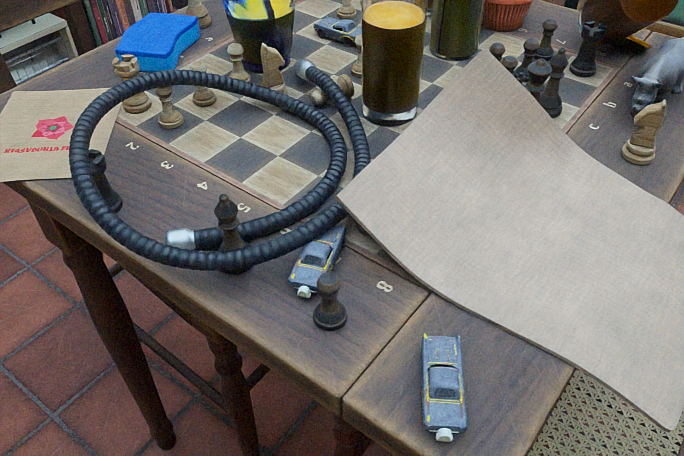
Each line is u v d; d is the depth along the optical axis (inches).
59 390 49.88
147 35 29.01
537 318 18.09
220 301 18.88
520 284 19.06
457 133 21.63
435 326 18.15
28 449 46.30
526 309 18.35
